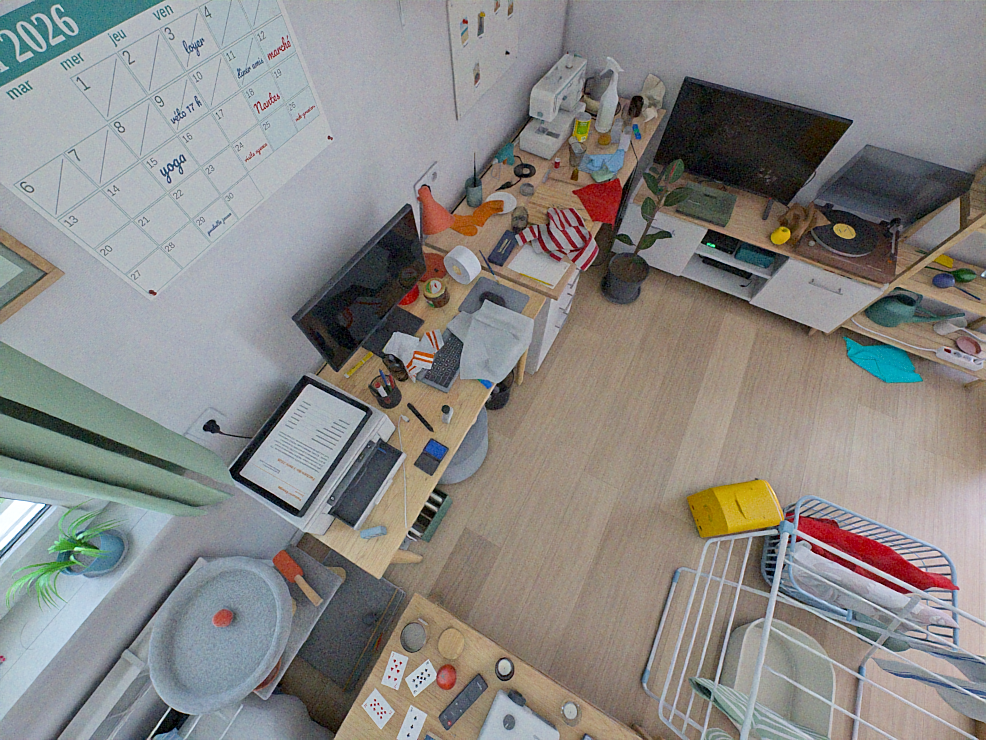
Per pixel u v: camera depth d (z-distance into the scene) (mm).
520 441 2022
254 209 928
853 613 1436
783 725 870
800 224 1923
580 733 1172
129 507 1028
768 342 2269
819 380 2156
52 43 546
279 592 974
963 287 1852
